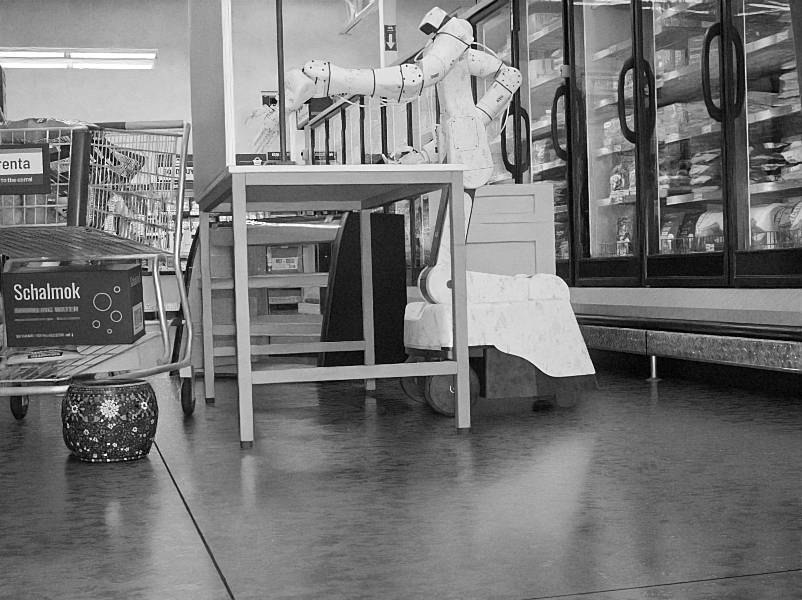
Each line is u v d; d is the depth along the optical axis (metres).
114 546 2.203
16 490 2.837
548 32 6.883
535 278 4.230
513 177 7.089
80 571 2.017
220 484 2.846
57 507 2.606
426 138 8.889
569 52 6.268
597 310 5.846
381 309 5.938
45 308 3.940
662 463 2.958
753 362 4.326
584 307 5.998
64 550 2.180
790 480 2.667
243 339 3.449
